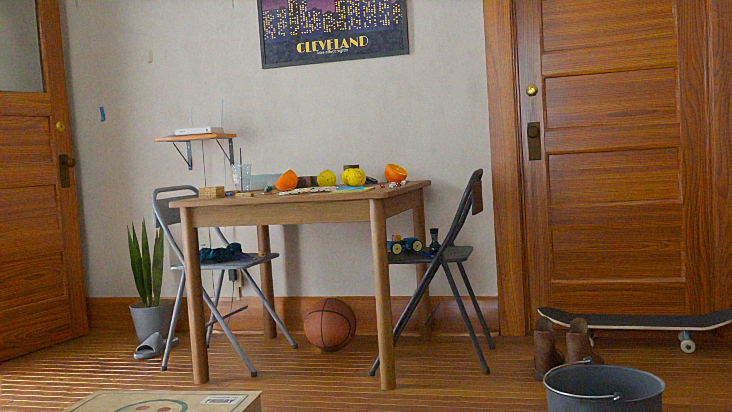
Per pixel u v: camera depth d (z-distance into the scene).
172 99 3.748
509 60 3.237
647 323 3.011
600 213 3.276
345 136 3.502
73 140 3.937
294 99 3.559
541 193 3.341
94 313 3.973
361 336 3.505
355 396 2.646
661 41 3.148
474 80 3.307
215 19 3.642
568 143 3.289
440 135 3.372
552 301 3.369
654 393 1.855
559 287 3.354
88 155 3.919
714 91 3.015
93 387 2.958
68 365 3.317
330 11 3.453
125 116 3.834
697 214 3.162
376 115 3.450
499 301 3.340
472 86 3.311
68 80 3.914
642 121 3.207
